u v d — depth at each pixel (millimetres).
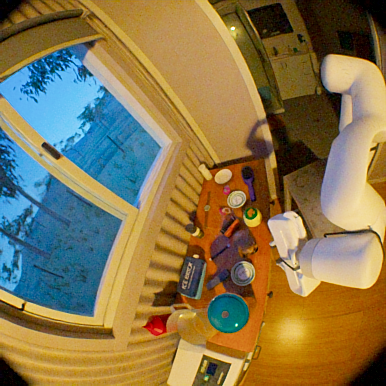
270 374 358
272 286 886
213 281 494
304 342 430
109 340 257
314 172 603
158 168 667
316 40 973
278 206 1254
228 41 401
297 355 379
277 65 1569
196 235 636
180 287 510
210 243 632
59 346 123
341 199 104
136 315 388
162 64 559
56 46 177
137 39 435
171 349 442
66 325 196
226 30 356
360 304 314
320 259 139
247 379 403
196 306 479
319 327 443
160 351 394
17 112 172
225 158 1057
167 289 532
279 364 397
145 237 493
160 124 696
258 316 341
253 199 618
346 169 102
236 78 557
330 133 1218
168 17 332
